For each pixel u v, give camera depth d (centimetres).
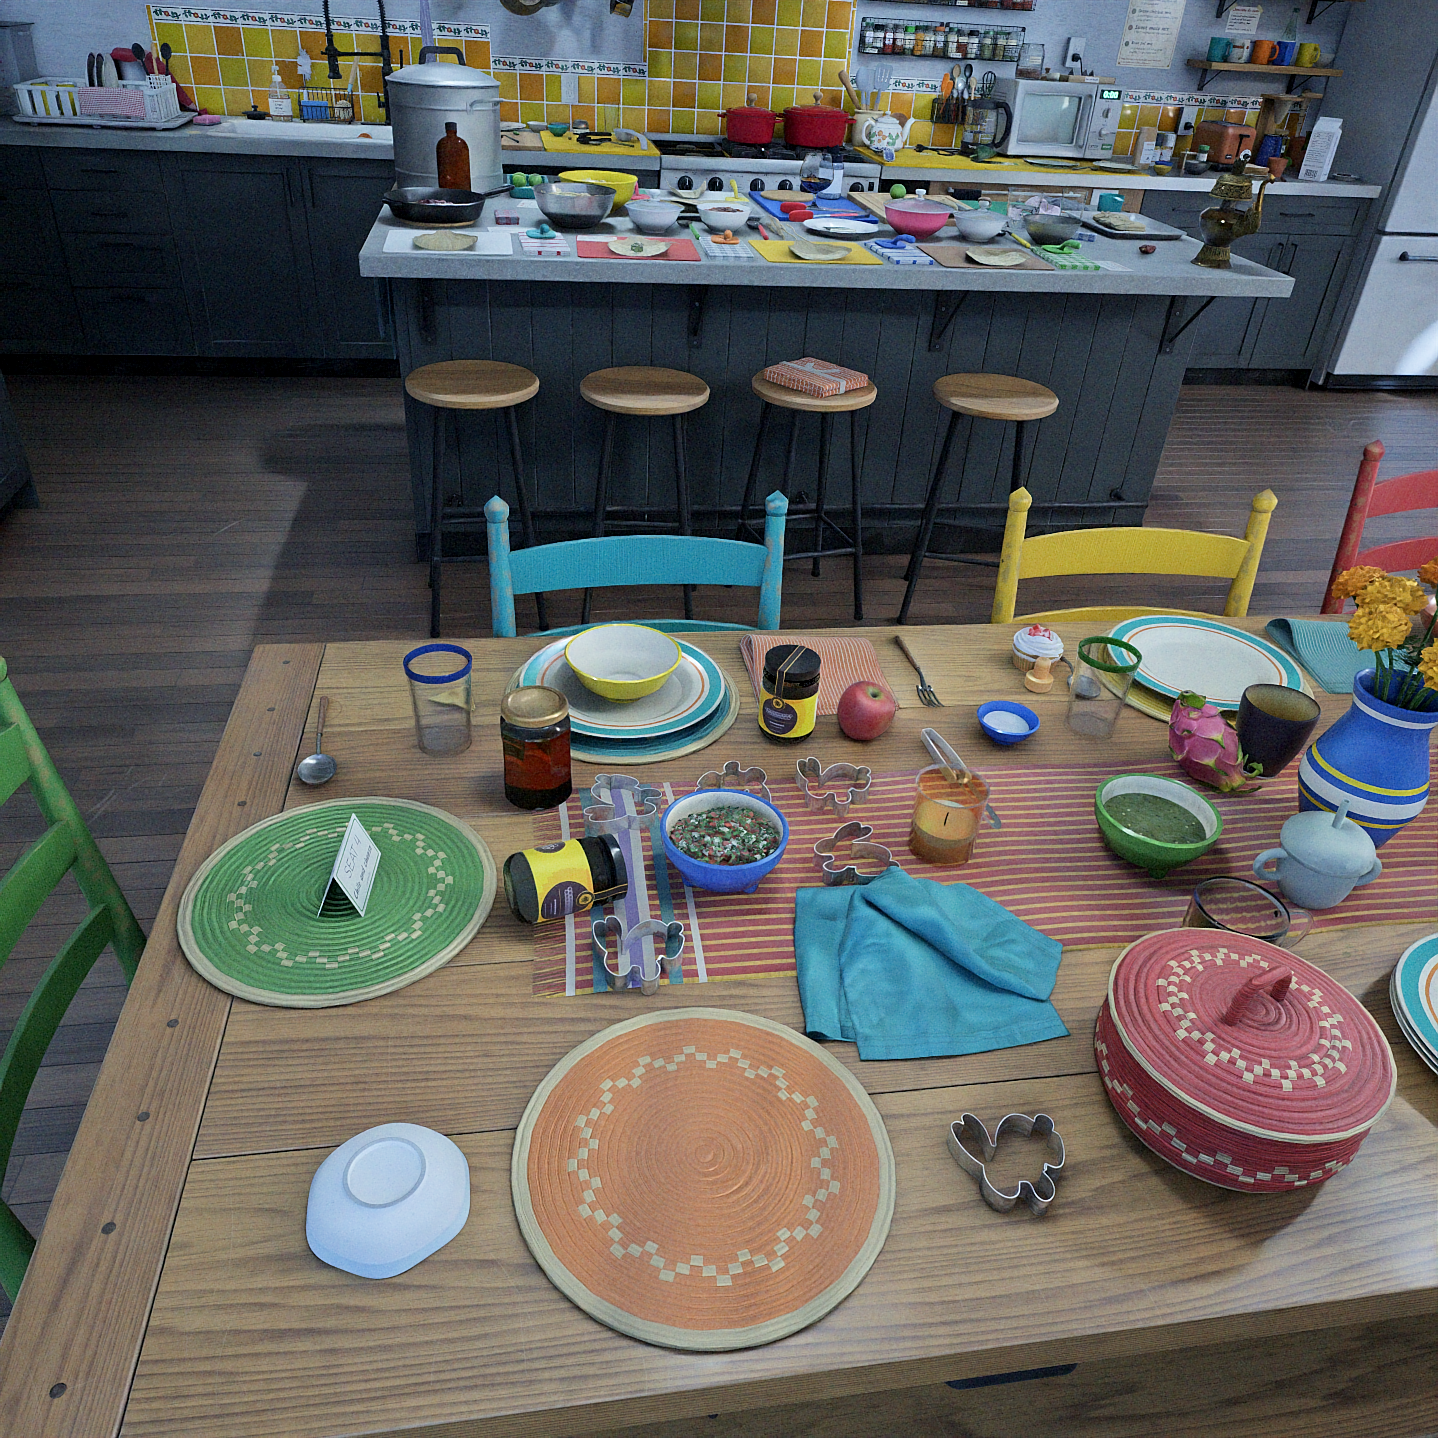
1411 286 517.7
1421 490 201.7
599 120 495.4
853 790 124.3
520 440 322.0
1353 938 111.7
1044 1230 83.2
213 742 255.3
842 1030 97.6
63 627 294.2
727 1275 78.4
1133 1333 77.9
